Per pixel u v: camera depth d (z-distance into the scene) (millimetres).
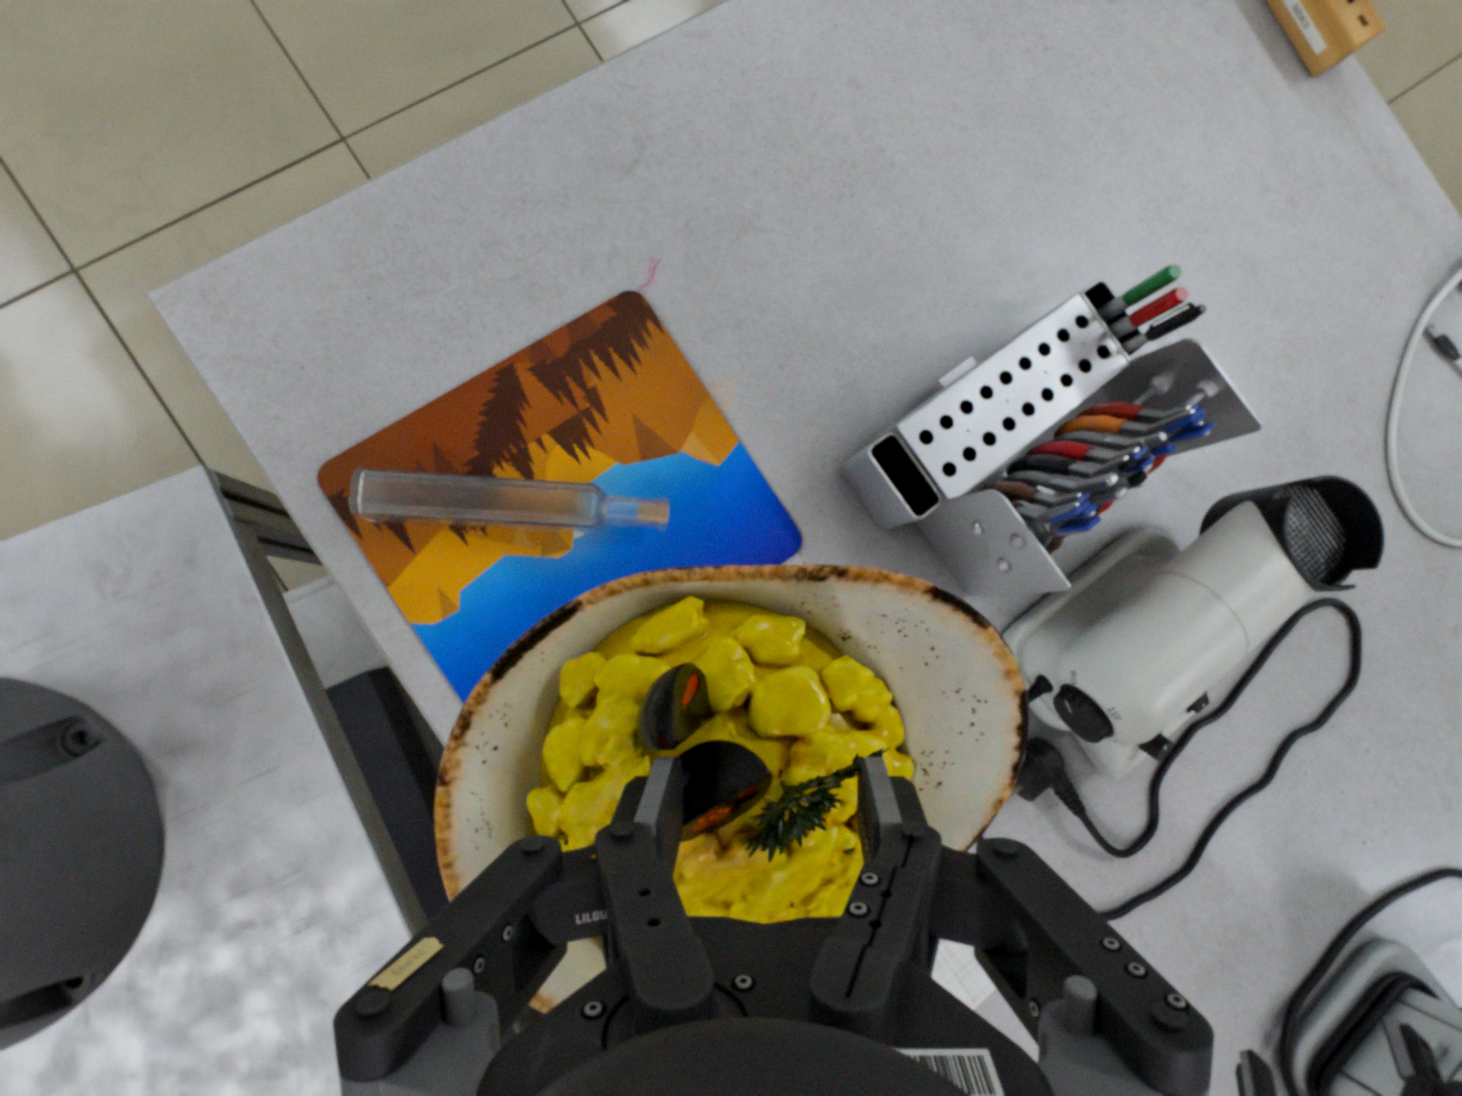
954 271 684
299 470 581
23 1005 501
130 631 565
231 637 575
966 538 590
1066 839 648
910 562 650
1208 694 650
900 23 701
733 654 246
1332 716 699
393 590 580
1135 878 654
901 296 674
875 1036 119
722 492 628
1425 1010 627
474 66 1415
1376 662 712
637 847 174
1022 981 160
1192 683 531
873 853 185
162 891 551
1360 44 729
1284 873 676
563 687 258
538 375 614
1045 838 645
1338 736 698
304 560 834
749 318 650
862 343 664
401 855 1031
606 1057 92
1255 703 688
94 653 560
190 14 1343
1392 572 725
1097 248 710
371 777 1035
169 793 558
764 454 640
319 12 1379
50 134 1288
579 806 236
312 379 589
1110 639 543
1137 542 659
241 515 616
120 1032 538
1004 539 542
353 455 585
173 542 575
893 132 689
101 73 1310
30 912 462
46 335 1256
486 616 589
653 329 633
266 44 1359
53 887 476
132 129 1309
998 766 239
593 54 1454
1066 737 657
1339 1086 623
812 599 256
